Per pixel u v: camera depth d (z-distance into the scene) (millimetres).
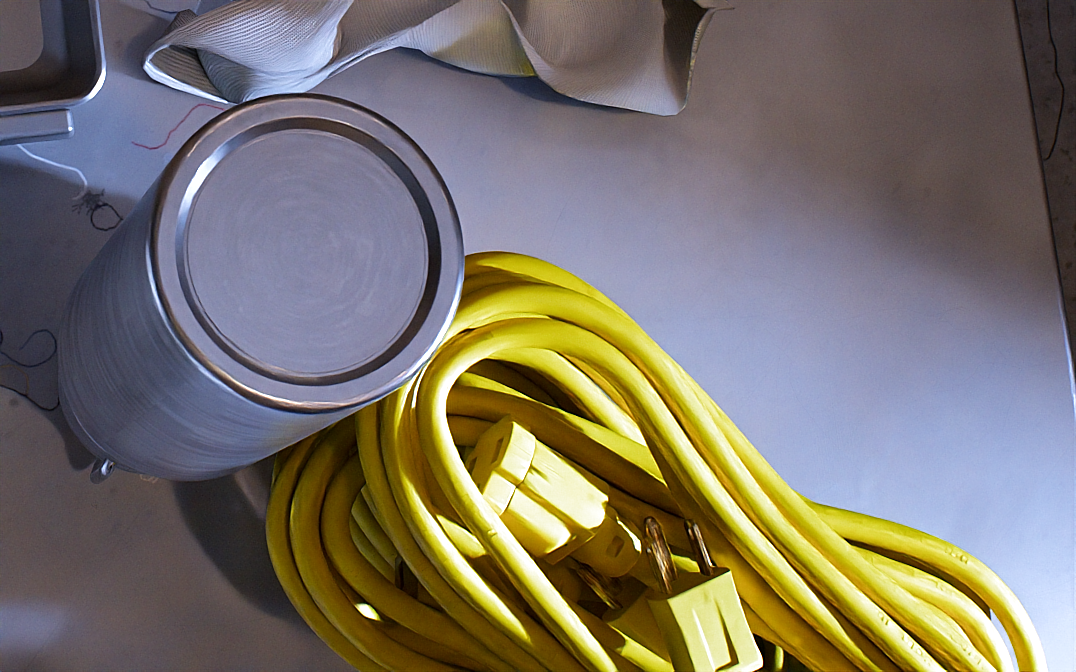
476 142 797
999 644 682
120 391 609
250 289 541
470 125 798
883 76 807
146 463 657
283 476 673
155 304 536
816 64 807
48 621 765
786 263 795
